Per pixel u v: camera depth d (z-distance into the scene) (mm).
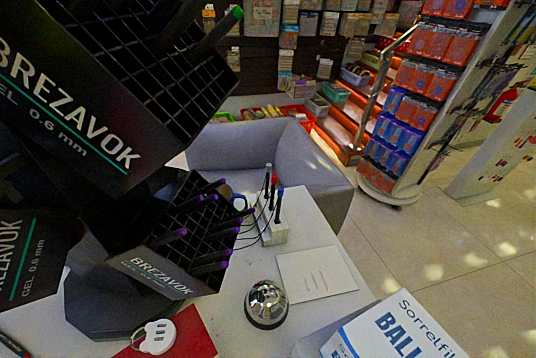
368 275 1405
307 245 534
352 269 493
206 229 319
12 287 183
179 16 140
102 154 157
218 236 299
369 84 2594
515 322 1237
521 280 1418
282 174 1214
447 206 1875
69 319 382
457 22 1128
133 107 127
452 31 1090
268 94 2691
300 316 420
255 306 391
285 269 482
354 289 457
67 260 343
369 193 1824
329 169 1020
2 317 401
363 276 1399
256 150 1311
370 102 1864
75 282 411
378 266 1452
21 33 111
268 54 2382
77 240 277
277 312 388
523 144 1528
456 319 1237
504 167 1801
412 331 193
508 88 2134
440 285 1375
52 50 113
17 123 153
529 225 1755
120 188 179
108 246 295
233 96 2590
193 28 211
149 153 148
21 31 110
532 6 950
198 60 187
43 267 205
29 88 132
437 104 1246
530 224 1763
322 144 2521
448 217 1786
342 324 262
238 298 440
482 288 1371
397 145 1529
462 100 1329
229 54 2140
